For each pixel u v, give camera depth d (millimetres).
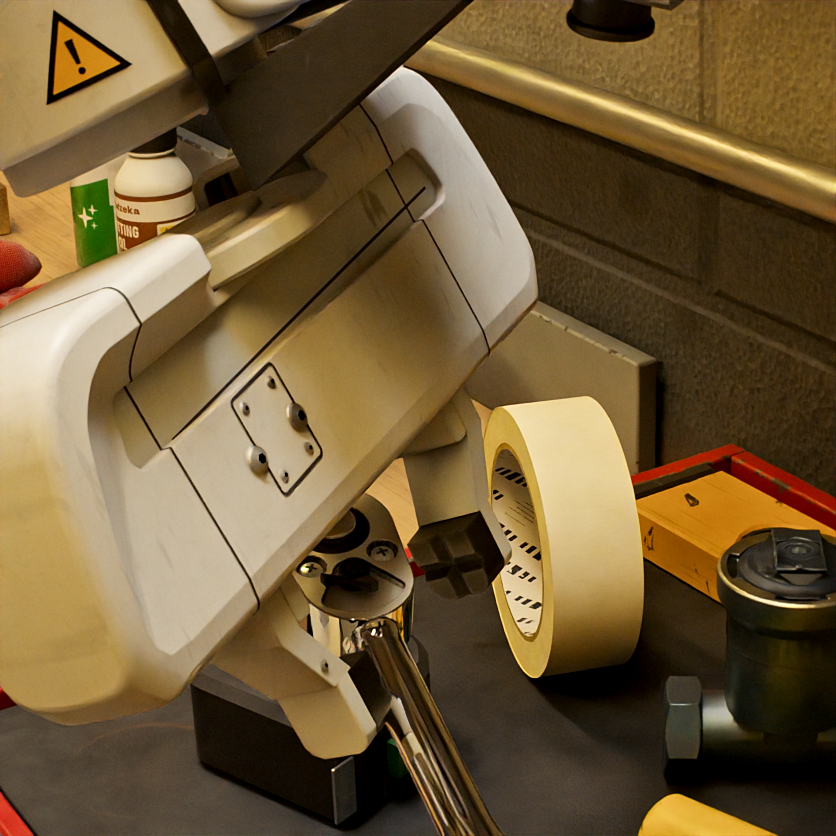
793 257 936
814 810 728
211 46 398
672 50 974
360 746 440
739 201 960
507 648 846
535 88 1043
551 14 1054
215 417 408
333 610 463
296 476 424
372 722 440
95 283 392
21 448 365
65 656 377
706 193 981
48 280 1410
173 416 402
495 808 740
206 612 392
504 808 739
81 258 1413
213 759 762
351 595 471
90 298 379
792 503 956
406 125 490
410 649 766
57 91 392
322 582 468
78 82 391
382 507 491
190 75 410
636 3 369
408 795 749
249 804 747
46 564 370
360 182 469
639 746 773
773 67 913
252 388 420
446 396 478
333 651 469
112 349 377
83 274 410
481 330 495
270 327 434
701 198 985
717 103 955
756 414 990
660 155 966
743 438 1004
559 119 1035
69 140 409
